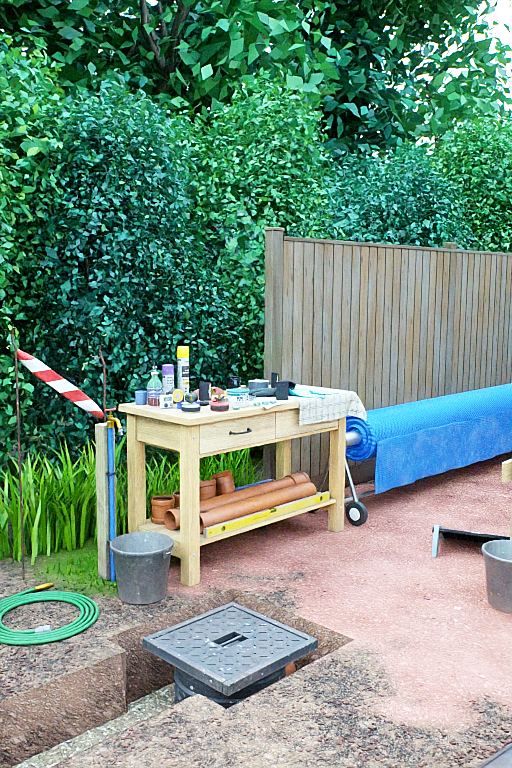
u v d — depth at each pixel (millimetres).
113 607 3470
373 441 4789
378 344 5651
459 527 4649
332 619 3360
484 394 5939
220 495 4178
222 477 4342
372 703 2687
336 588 3701
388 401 5824
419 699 2710
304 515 4867
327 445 5329
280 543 4338
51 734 2835
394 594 3632
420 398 6145
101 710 2994
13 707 2708
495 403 5950
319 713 2615
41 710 2791
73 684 2885
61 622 3310
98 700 2975
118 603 3504
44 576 3817
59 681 2840
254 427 3923
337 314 5263
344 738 2476
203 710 2636
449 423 5435
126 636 3239
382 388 5739
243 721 2571
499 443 6023
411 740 2472
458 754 2398
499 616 3403
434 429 5280
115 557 3489
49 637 3134
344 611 3442
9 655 3014
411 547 4288
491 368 6973
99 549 3779
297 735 2495
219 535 3842
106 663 2989
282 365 4899
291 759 2366
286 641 3154
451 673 2898
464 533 4121
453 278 6326
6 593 3617
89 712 2951
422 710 2644
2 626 3227
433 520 4786
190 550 3679
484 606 3508
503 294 7003
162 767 2322
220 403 3752
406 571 3928
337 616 3392
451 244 6243
